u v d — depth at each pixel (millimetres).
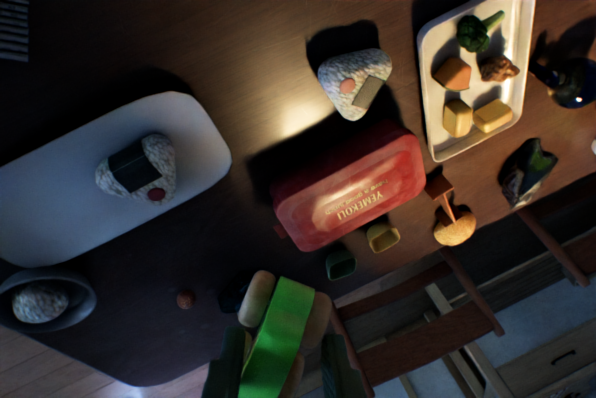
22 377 1842
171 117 409
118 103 394
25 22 320
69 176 416
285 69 433
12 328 487
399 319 2901
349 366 225
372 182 518
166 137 413
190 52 386
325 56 440
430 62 491
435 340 1142
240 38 394
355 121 515
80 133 384
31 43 335
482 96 562
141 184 411
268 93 445
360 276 774
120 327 621
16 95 357
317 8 402
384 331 2948
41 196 420
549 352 2136
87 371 1988
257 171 513
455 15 437
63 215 444
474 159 657
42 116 377
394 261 782
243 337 239
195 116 415
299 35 413
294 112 473
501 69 496
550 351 2138
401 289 1231
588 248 1137
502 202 778
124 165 396
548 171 720
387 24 441
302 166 520
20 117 370
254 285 256
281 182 515
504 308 2822
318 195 502
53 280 495
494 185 729
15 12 315
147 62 378
